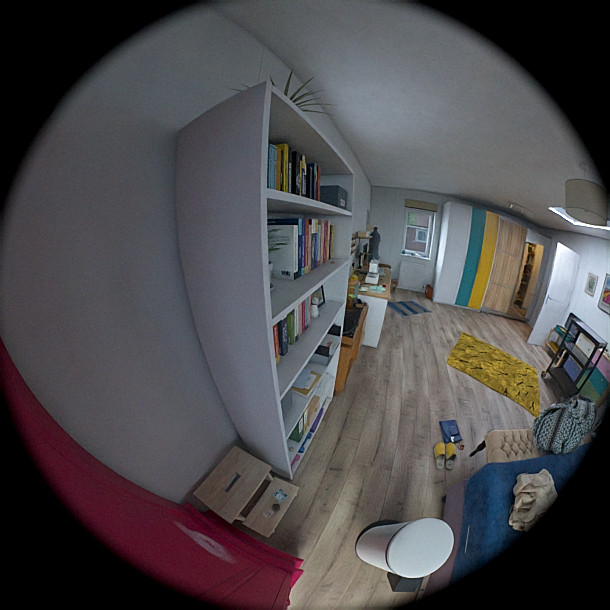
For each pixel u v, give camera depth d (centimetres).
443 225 345.2
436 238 381.6
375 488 84.1
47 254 11.9
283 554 36.8
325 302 120.9
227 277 40.3
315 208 59.3
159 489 35.1
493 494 25.0
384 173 281.3
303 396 89.8
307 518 66.8
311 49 37.2
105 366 28.2
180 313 51.4
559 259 123.2
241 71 35.0
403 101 74.0
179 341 52.0
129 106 14.5
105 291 28.2
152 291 41.2
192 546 13.8
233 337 47.8
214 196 33.8
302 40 30.1
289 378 61.7
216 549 19.0
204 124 27.5
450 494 53.9
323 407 150.8
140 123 20.5
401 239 422.4
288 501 65.8
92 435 19.3
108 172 20.2
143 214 33.5
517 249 244.0
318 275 75.8
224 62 26.7
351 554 38.7
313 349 77.0
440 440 109.0
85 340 23.2
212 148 29.4
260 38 26.1
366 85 66.0
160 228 39.4
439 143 120.1
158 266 41.7
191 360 57.3
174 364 50.5
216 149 29.2
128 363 35.1
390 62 38.4
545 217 141.0
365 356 225.6
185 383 55.0
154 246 39.2
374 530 47.4
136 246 34.2
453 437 104.8
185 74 20.3
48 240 11.4
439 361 205.4
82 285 22.0
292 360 70.4
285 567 21.9
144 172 29.1
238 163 28.7
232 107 23.8
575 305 102.4
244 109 23.3
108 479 13.7
